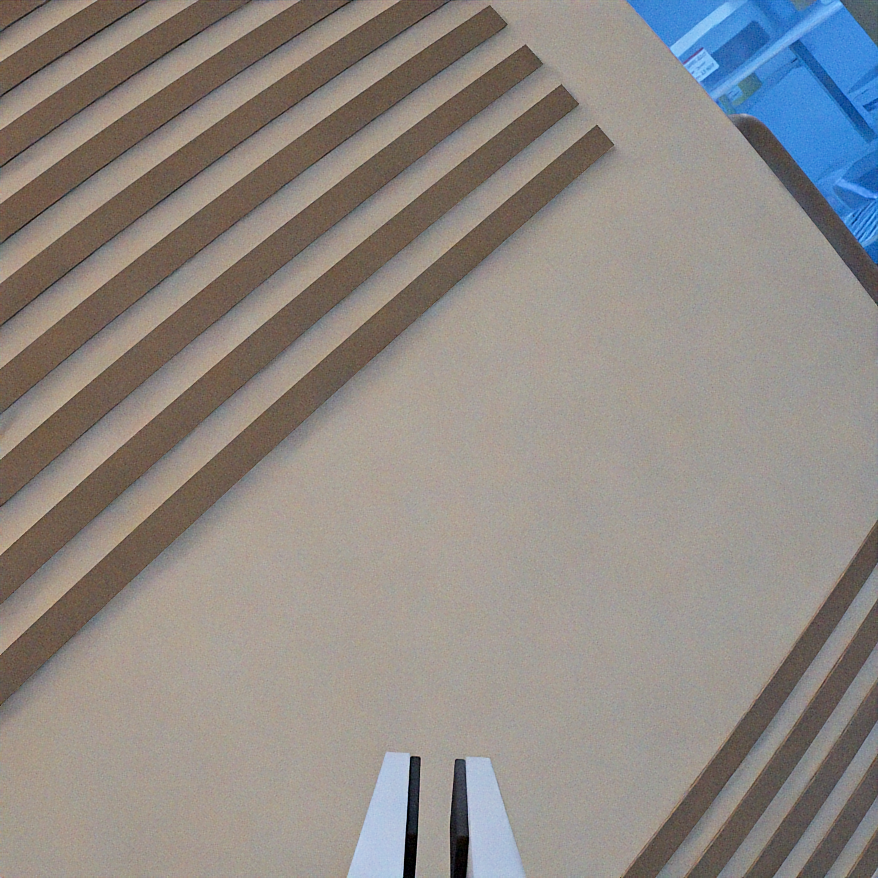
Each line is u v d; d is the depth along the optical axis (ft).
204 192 1.421
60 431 1.280
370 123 1.539
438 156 1.571
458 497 1.472
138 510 1.305
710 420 1.660
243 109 1.460
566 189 1.646
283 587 1.355
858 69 5.974
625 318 1.638
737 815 1.531
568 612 1.500
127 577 1.277
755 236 1.778
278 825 1.288
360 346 1.455
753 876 1.521
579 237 1.636
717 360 1.690
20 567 1.229
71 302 1.323
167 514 1.311
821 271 1.823
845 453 1.758
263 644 1.330
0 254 1.298
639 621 1.540
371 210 1.511
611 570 1.539
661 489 1.600
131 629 1.272
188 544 1.320
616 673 1.509
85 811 1.203
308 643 1.353
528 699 1.450
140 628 1.276
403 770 0.683
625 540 1.558
